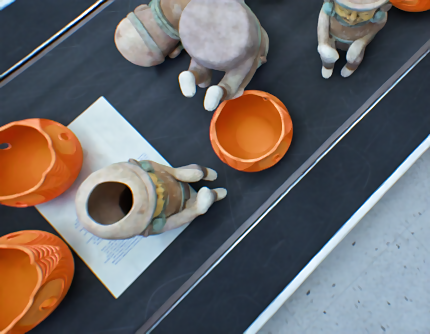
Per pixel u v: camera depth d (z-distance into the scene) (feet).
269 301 2.286
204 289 2.300
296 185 2.435
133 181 1.744
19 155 2.435
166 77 2.611
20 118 2.545
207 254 2.357
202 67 2.058
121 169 1.764
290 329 2.775
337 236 2.368
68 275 2.166
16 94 2.581
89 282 2.324
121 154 2.492
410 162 2.471
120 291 2.311
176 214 2.102
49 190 2.185
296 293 2.827
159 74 2.616
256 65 2.194
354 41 2.391
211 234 2.383
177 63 2.634
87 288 2.317
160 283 2.321
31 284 2.314
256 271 2.322
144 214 1.746
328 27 2.357
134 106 2.565
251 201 2.427
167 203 2.050
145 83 2.601
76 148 2.305
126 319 2.280
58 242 2.198
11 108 2.560
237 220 2.402
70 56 2.642
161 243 2.371
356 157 2.477
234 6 1.887
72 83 2.600
